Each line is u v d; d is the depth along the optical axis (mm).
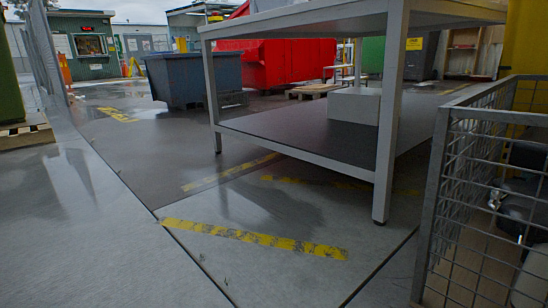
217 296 808
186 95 3632
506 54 1085
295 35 2240
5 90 2616
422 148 1860
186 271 910
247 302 783
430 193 631
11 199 1484
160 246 1039
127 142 2406
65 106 4745
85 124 3228
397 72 888
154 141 2388
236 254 974
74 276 917
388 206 1066
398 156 1148
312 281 841
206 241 1052
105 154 2125
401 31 850
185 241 1059
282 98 4216
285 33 2166
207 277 880
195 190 1462
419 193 1300
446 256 881
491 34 4563
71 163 1974
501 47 4641
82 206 1366
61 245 1079
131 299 815
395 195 1296
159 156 2009
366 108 1615
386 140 970
